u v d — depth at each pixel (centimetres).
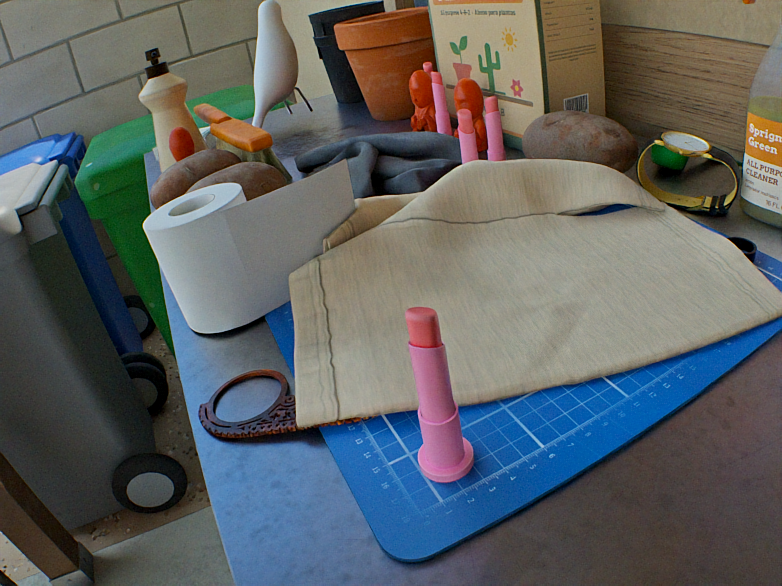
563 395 24.5
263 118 75.5
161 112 64.2
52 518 107.7
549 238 36.2
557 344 26.9
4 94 148.6
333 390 26.5
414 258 34.4
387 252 34.6
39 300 96.7
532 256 34.6
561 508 19.8
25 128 156.9
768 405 21.4
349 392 26.0
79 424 112.5
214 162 53.1
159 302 113.1
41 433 108.6
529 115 50.3
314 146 68.5
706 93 46.8
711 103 46.8
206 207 31.9
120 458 121.9
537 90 47.6
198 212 31.4
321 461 24.2
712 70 44.9
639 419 22.3
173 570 114.3
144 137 100.0
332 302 32.9
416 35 64.0
